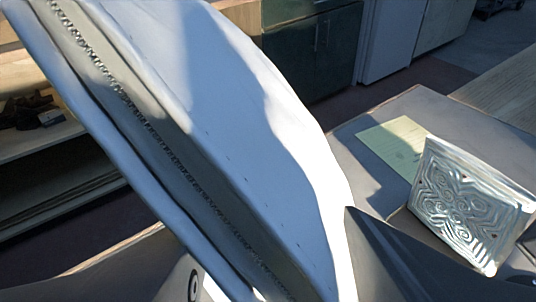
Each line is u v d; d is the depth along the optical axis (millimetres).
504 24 3490
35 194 1575
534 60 950
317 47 2038
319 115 2316
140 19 82
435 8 2537
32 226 1534
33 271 1468
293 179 103
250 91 113
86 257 1514
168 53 84
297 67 2023
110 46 69
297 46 1930
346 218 98
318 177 127
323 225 101
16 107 1495
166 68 76
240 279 80
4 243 1538
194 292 76
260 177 86
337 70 2281
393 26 2332
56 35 70
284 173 101
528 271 469
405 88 2562
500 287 55
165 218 71
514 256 487
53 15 69
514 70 908
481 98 807
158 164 74
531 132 704
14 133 1446
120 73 70
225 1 1506
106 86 71
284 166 103
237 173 70
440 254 67
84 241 1579
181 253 69
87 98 71
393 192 586
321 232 96
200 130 69
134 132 73
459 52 3015
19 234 1559
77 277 59
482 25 3484
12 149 1363
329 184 136
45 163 1739
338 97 2485
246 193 69
